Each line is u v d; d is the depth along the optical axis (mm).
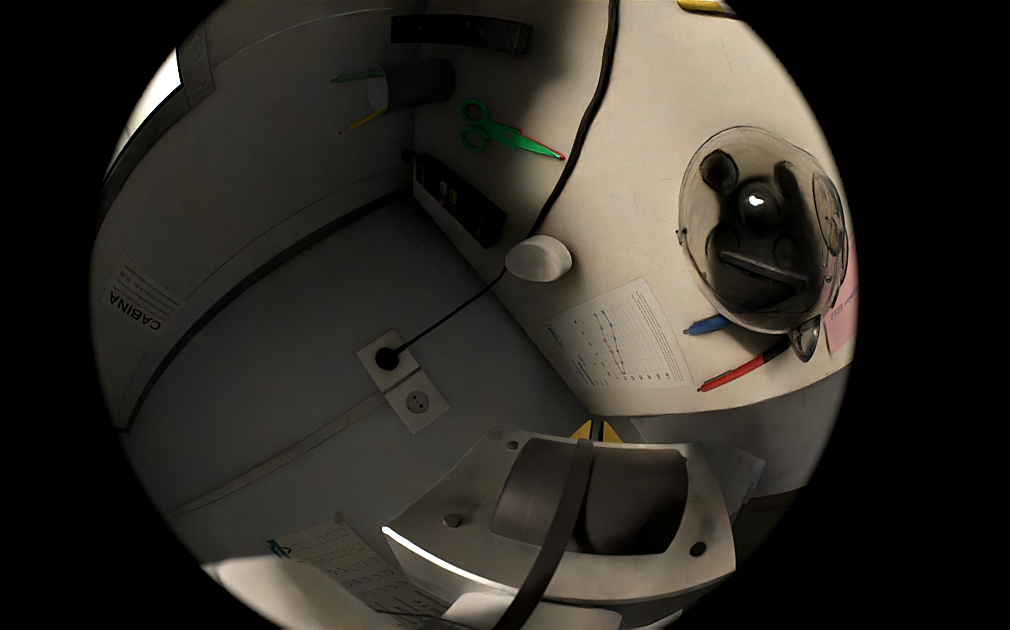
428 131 330
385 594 188
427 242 546
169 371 242
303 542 212
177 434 182
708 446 222
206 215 190
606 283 234
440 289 507
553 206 239
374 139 339
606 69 103
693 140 91
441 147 331
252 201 253
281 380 362
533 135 202
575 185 202
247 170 208
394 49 205
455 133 287
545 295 335
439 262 532
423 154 360
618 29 70
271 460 275
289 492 267
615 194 173
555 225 252
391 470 347
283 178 272
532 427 428
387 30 168
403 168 448
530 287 354
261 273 373
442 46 191
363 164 371
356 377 404
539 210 258
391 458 357
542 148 194
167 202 108
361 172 383
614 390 304
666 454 50
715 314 135
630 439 445
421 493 339
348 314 447
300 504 262
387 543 271
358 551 243
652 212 153
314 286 452
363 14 125
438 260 533
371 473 336
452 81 219
